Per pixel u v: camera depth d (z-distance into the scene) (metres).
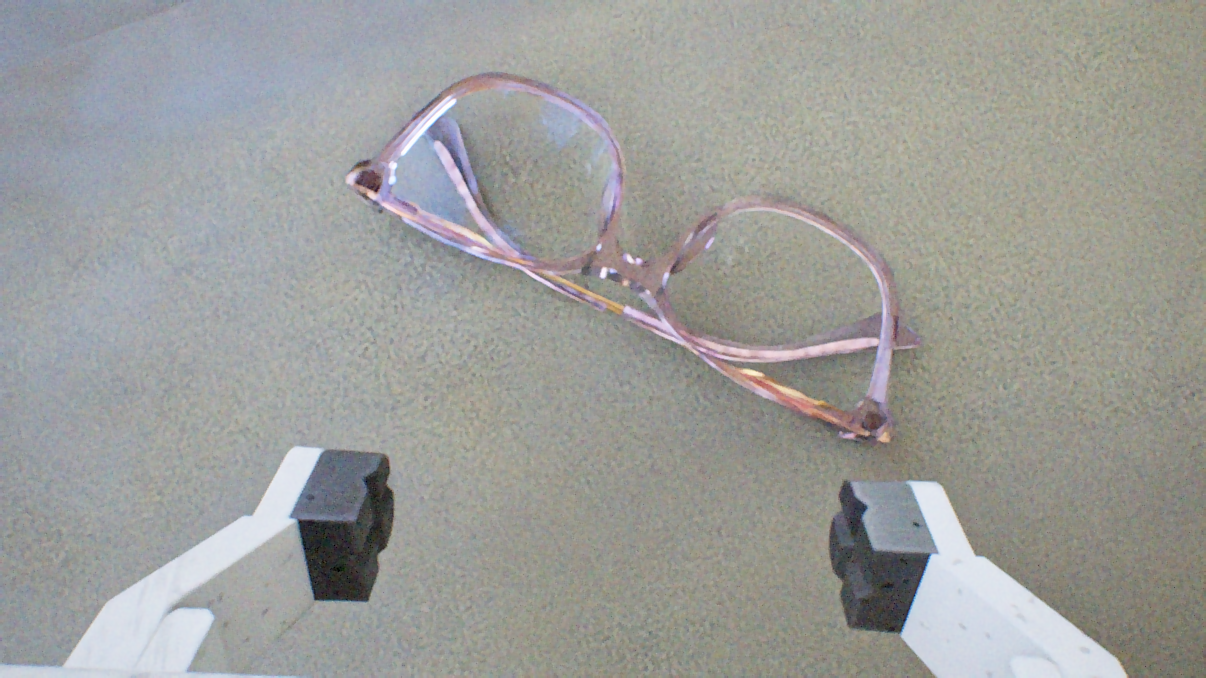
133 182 0.209
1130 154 0.206
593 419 0.195
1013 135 0.207
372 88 0.213
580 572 0.187
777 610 0.185
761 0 0.216
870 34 0.214
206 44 0.216
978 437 0.192
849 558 0.131
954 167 0.206
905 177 0.206
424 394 0.196
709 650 0.184
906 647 0.183
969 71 0.211
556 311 0.200
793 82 0.211
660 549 0.188
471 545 0.189
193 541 0.190
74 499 0.193
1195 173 0.205
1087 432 0.192
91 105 0.213
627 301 0.200
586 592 0.187
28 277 0.204
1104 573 0.186
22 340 0.201
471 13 0.217
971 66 0.211
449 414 0.195
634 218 0.205
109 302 0.202
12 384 0.199
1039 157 0.206
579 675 0.183
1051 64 0.211
